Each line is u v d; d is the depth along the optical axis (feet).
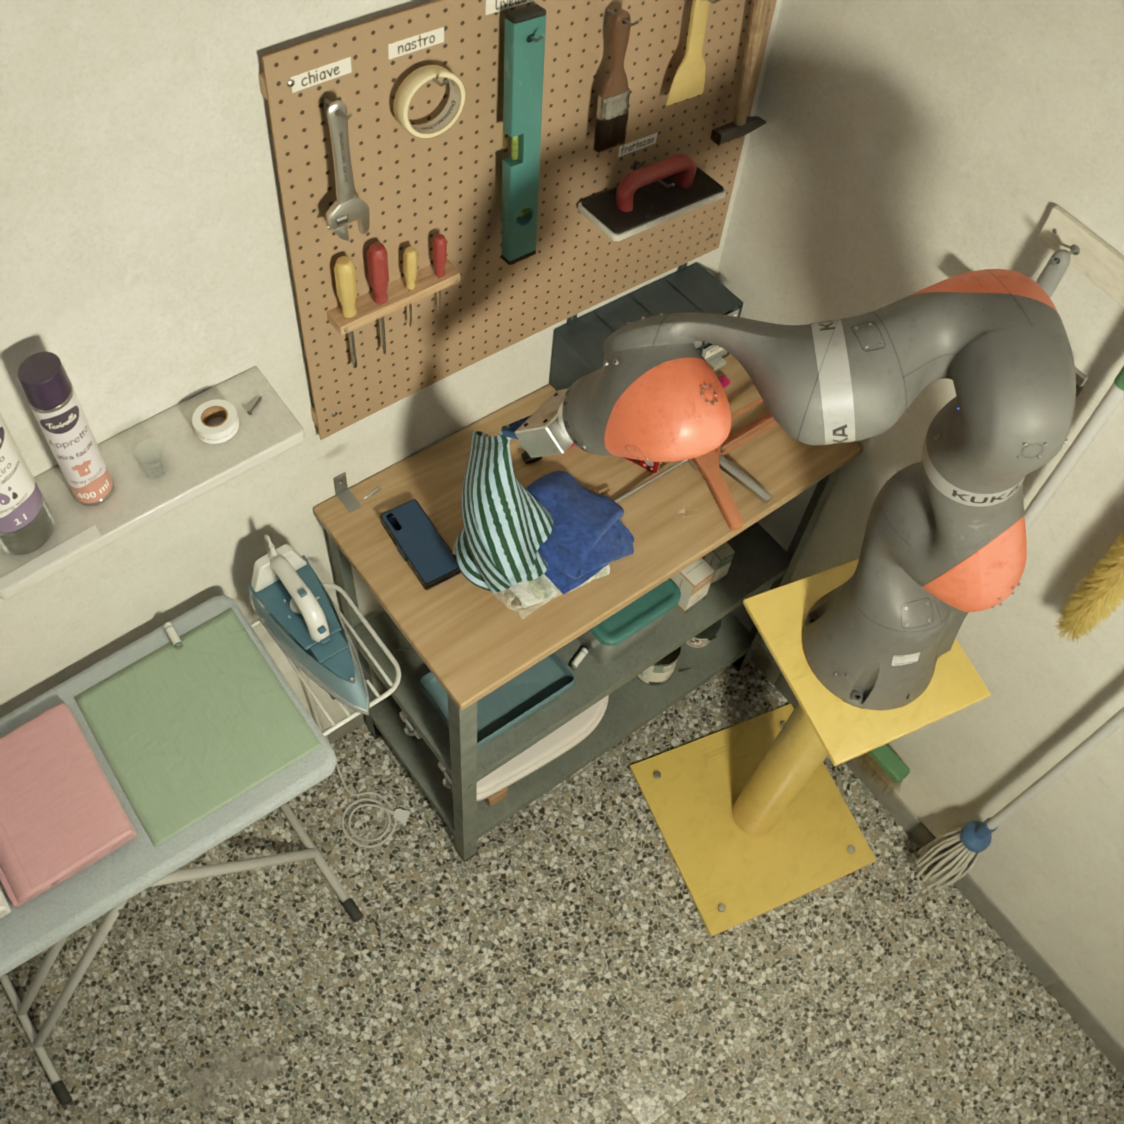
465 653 5.422
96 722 5.168
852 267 5.760
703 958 7.532
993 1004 7.422
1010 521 4.273
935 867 7.238
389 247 4.660
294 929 7.416
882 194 5.295
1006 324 3.397
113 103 3.326
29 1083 6.565
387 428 5.785
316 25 3.619
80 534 4.179
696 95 5.005
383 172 4.298
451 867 7.786
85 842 4.759
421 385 5.576
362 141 4.099
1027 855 6.994
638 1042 7.158
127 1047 6.804
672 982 7.418
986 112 4.494
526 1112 6.829
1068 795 6.339
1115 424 4.774
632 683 8.287
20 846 4.712
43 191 3.394
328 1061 6.911
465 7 3.895
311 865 7.699
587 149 4.999
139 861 4.798
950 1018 7.352
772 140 5.747
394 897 7.625
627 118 4.768
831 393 3.521
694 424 3.618
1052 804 6.515
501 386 6.198
